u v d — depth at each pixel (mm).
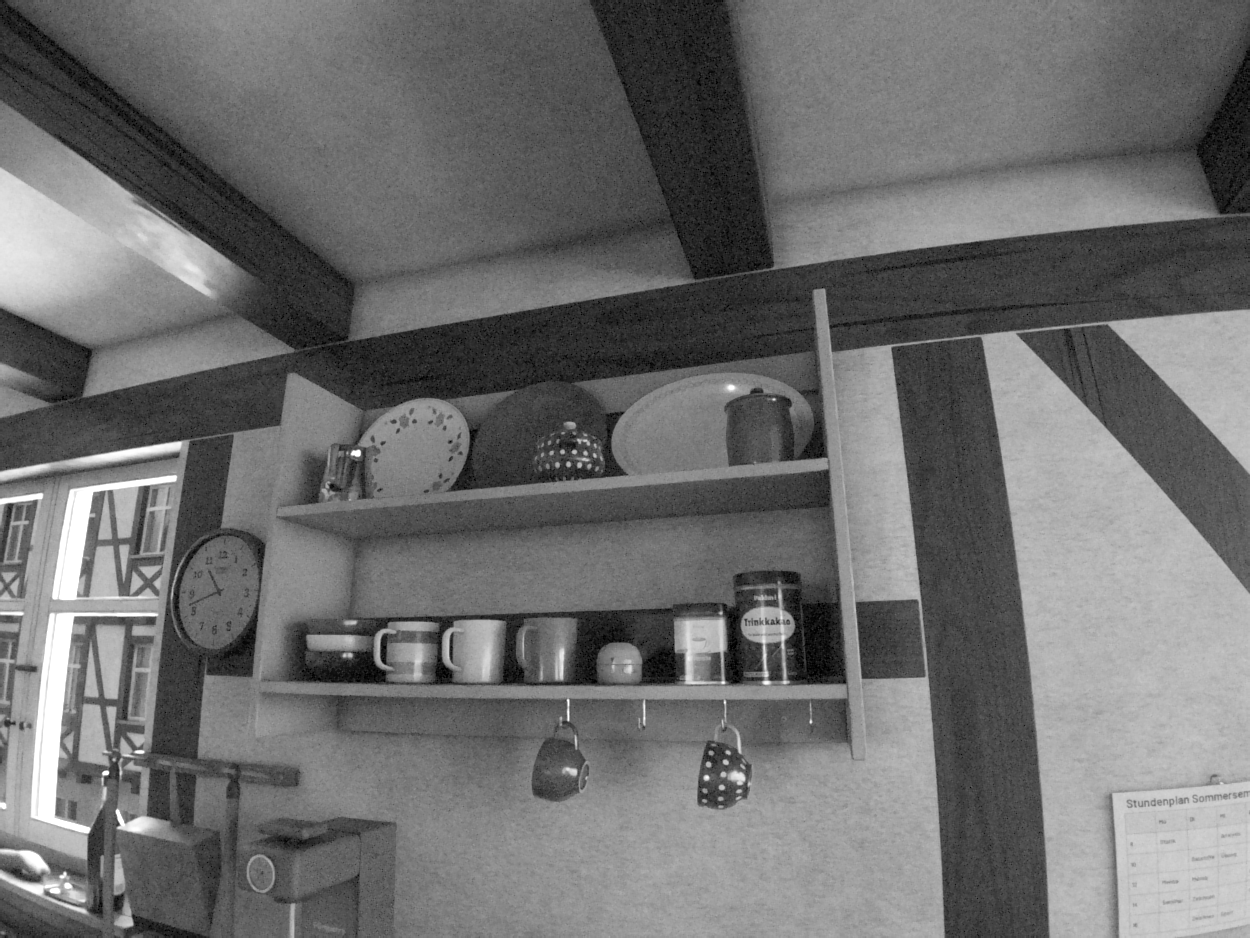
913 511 1056
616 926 1029
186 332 1653
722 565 1123
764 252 1179
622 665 946
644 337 1267
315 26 865
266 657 1088
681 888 1017
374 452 1336
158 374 1648
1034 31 865
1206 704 871
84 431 1688
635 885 1037
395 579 1295
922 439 1079
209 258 1155
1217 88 910
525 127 1073
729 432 980
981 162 1135
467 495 1040
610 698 901
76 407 1724
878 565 1053
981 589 1000
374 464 1324
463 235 1349
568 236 1358
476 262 1428
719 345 1220
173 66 903
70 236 1270
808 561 1085
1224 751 848
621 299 1302
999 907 886
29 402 1809
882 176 1182
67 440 1703
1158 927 811
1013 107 1007
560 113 1045
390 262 1433
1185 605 910
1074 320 1052
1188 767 858
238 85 953
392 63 937
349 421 1349
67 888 1355
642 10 721
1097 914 847
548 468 1026
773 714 1027
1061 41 876
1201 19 790
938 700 980
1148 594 930
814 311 954
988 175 1154
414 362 1408
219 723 1335
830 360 929
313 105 1005
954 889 910
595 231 1343
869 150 1120
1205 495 935
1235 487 923
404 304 1457
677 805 1050
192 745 1340
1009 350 1073
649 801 1064
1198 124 993
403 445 1324
